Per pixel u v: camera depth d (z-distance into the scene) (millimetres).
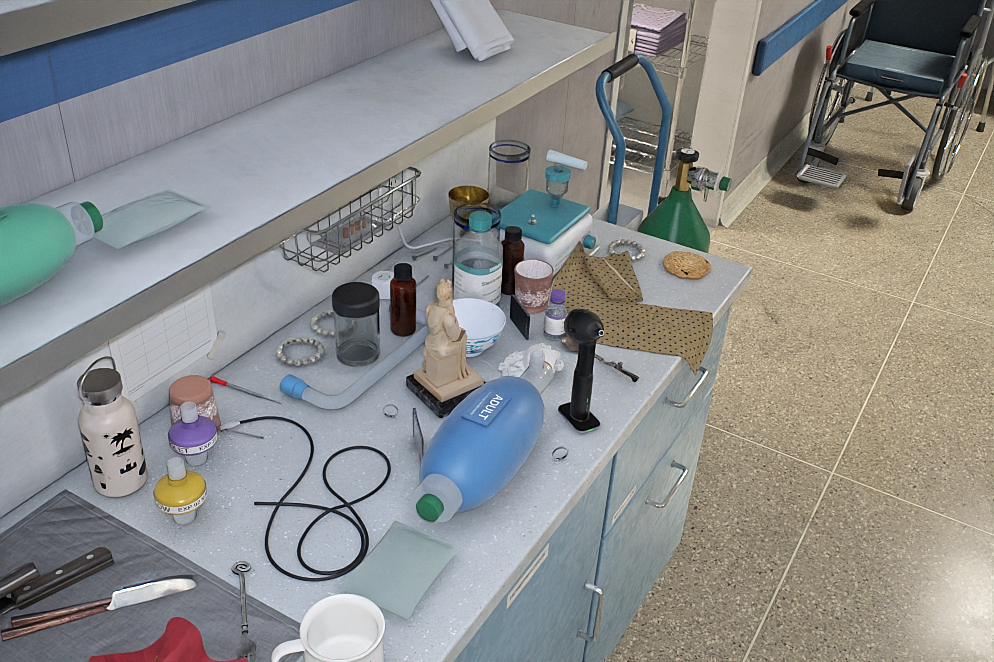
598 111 2566
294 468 1376
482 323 1659
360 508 1317
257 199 1188
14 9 776
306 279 1680
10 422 1234
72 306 974
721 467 2776
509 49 1713
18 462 1266
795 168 4547
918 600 2402
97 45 1172
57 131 1163
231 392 1511
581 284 1830
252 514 1298
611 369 1612
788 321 3438
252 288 1562
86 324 941
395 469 1385
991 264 3863
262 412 1475
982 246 3988
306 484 1350
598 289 1818
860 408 3039
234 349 1573
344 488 1347
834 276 3720
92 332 951
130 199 1171
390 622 1162
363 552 1246
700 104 3788
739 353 3257
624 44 2596
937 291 3665
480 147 2063
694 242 2264
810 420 2976
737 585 2413
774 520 2609
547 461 1415
